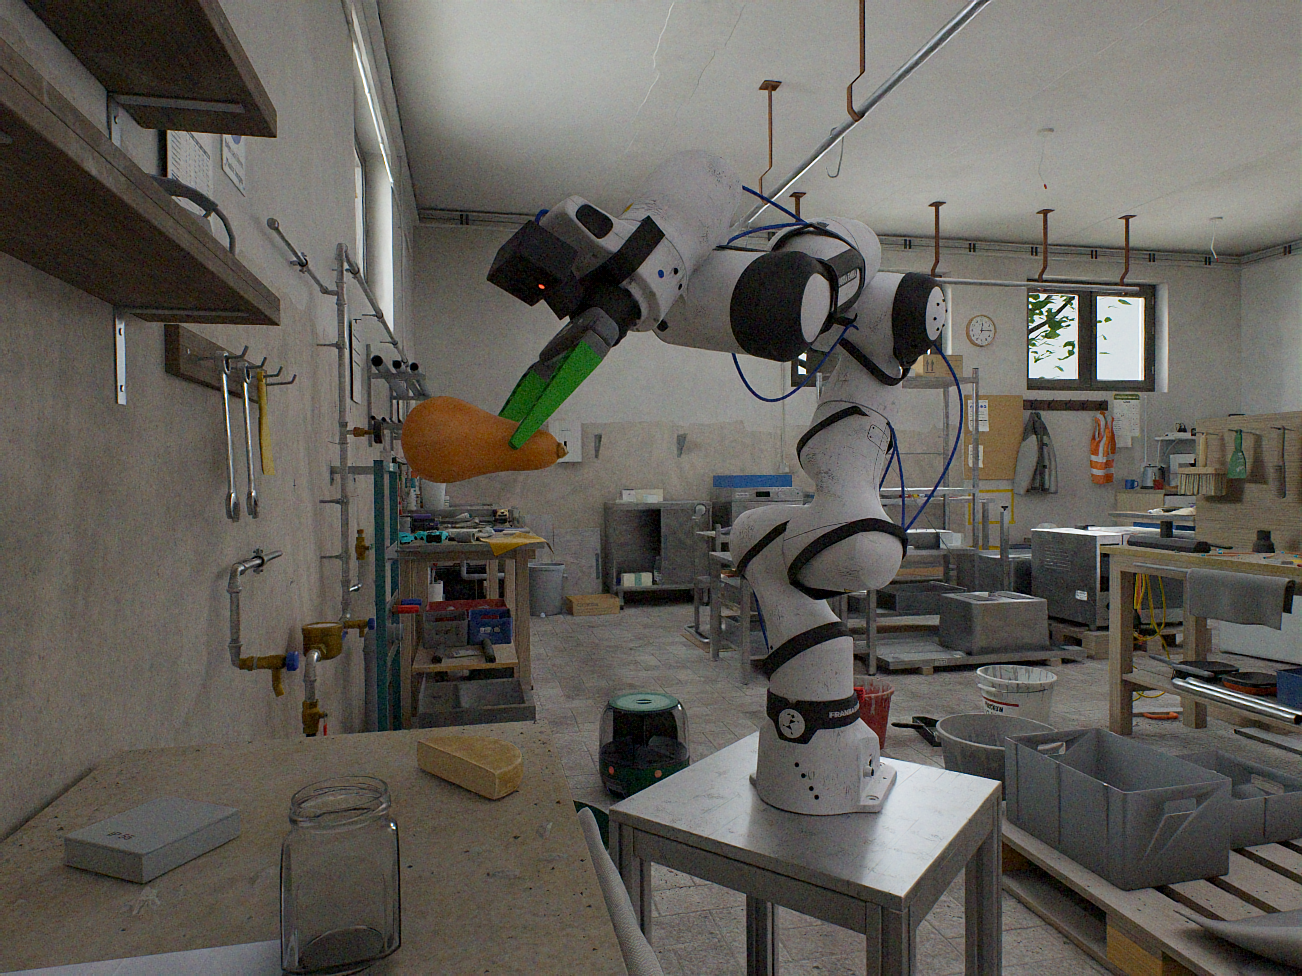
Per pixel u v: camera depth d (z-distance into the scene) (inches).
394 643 114.56
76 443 35.64
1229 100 189.95
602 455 275.02
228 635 57.46
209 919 23.18
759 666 179.55
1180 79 179.53
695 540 214.30
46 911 23.70
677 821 40.13
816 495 41.89
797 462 289.89
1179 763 78.36
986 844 44.01
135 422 41.97
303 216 86.39
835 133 146.64
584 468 273.80
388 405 173.81
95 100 38.12
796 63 170.92
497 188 243.18
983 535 276.92
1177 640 202.80
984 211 268.97
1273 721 105.50
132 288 36.04
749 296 28.62
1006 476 307.07
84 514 36.28
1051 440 309.04
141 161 43.42
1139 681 126.62
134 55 36.05
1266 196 256.89
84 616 36.15
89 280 34.53
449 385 264.09
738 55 167.44
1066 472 313.36
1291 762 117.53
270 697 69.12
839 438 42.79
